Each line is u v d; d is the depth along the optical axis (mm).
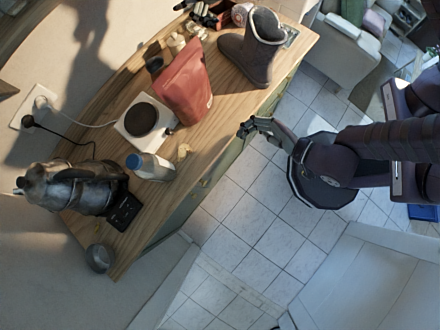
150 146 484
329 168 311
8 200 356
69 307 291
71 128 488
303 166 405
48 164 283
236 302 1212
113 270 463
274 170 1395
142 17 456
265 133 475
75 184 324
